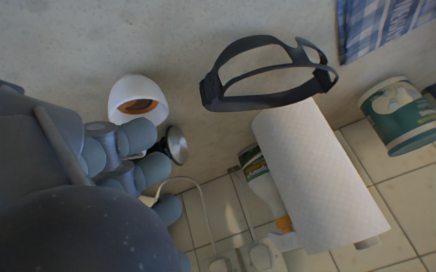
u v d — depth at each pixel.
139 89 0.235
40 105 0.053
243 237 0.602
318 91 0.335
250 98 0.364
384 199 0.538
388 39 0.342
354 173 0.354
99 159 0.093
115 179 0.113
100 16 0.201
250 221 0.558
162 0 0.205
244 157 0.538
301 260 0.546
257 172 0.511
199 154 0.504
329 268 0.525
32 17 0.187
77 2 0.187
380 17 0.296
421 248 0.488
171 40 0.242
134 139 0.107
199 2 0.216
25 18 0.186
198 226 0.649
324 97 0.448
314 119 0.387
